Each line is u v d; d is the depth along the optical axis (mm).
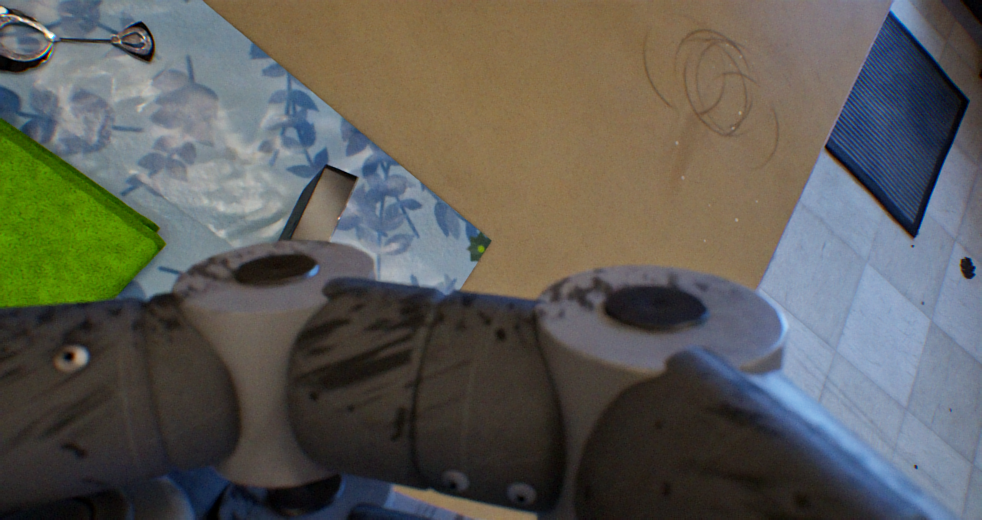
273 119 420
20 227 349
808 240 1983
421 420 66
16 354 67
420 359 67
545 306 68
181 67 402
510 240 483
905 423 2043
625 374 58
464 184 474
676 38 585
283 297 73
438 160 468
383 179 446
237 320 70
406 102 463
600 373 59
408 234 448
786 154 624
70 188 361
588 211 518
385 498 89
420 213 454
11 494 69
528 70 512
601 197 525
